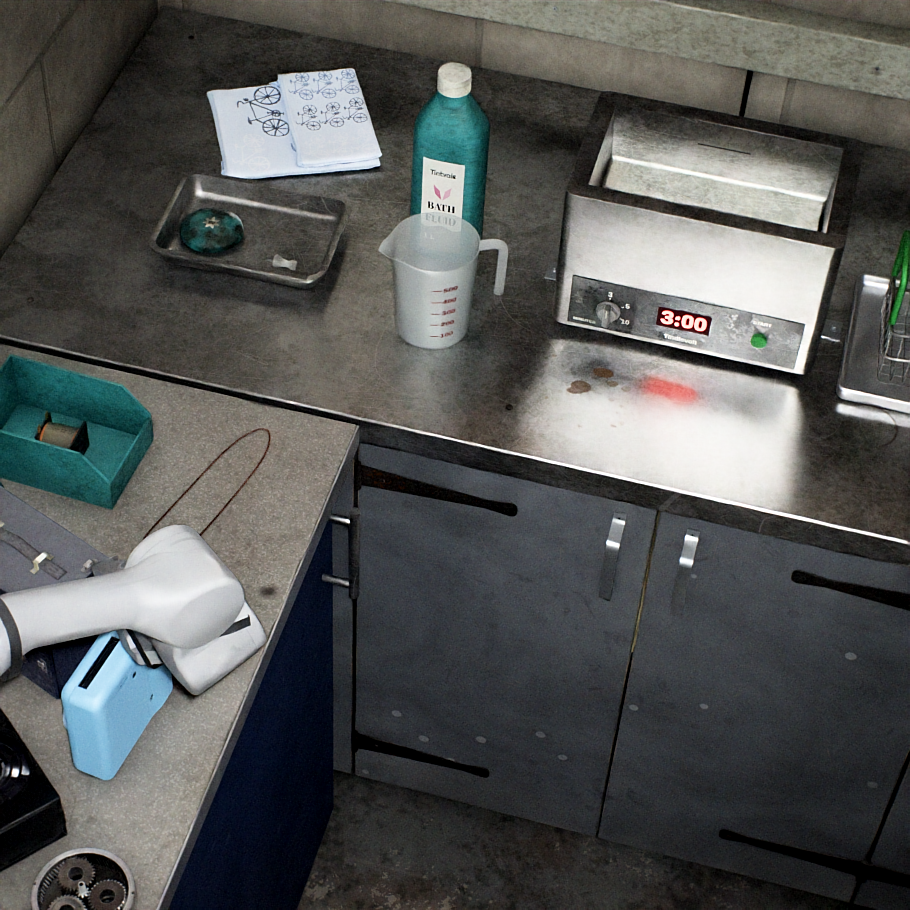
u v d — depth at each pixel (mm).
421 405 2089
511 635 2338
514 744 2506
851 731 2292
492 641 2357
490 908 2639
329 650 2337
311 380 2109
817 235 1997
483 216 2236
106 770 1735
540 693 2408
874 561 2067
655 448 2058
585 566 2205
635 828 2571
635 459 2047
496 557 2237
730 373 2139
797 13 2308
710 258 2040
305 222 2282
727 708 2325
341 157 2342
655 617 2237
